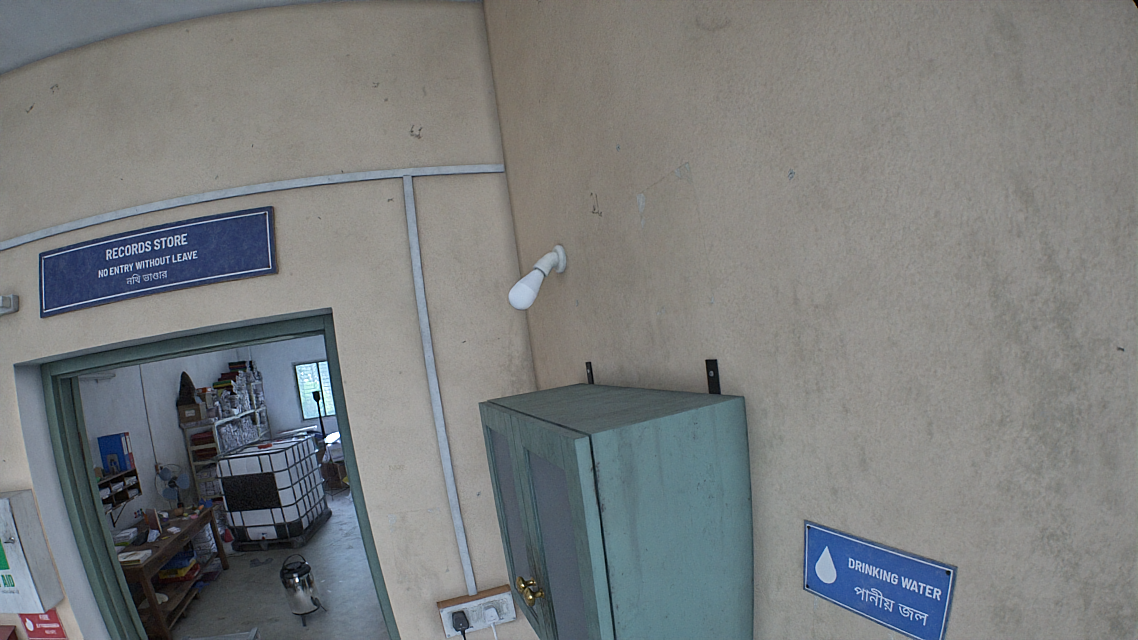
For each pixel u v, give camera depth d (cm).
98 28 86.2
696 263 63.2
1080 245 19.2
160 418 459.1
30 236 86.9
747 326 55.6
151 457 419.9
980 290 27.8
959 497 30.9
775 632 54.9
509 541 97.4
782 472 52.7
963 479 30.5
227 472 465.6
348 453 135.7
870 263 37.7
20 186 85.0
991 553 27.5
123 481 314.8
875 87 32.3
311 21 116.9
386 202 126.7
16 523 77.1
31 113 84.1
